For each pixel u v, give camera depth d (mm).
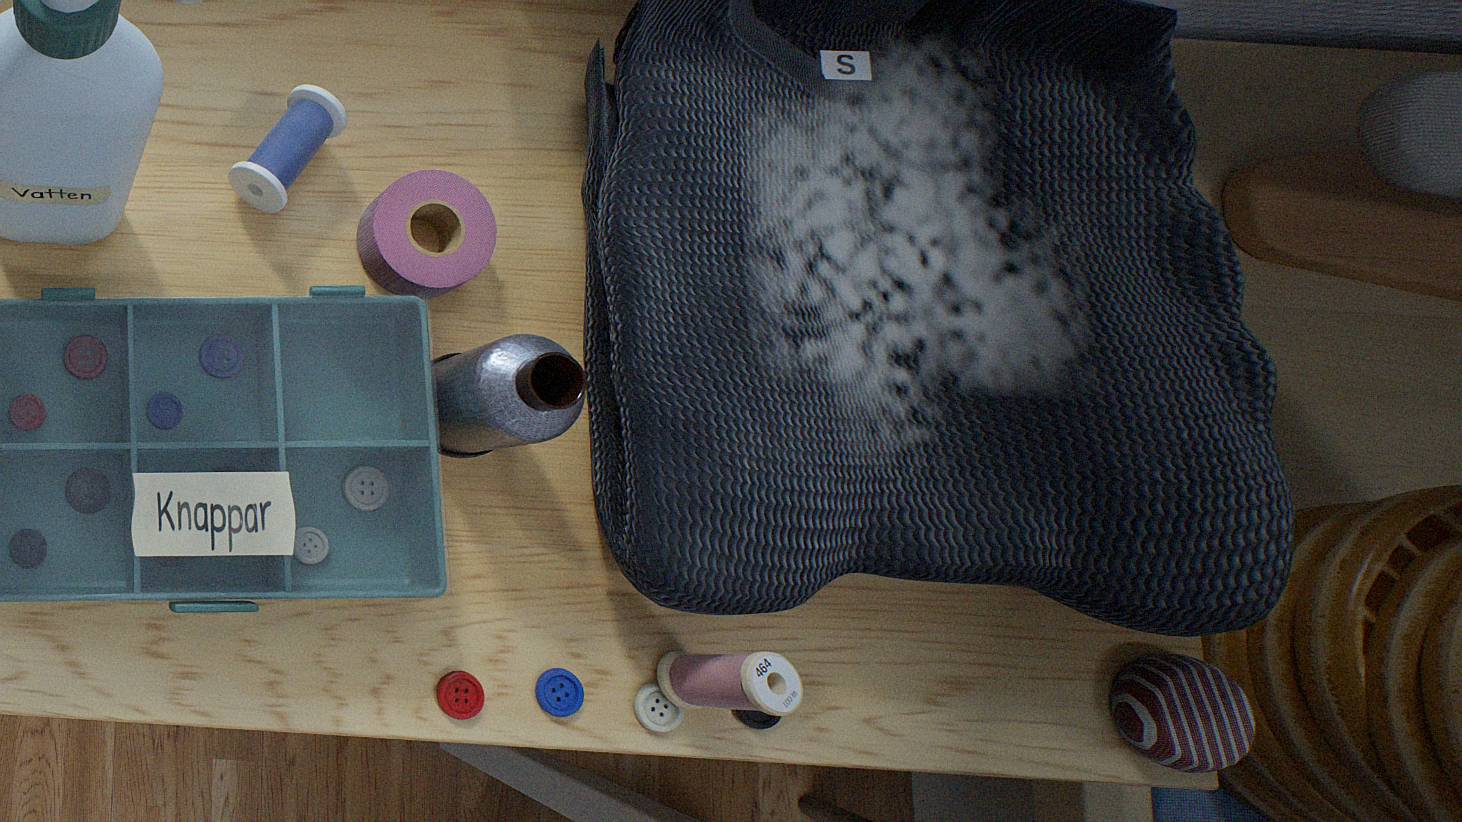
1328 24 505
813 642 377
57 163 308
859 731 372
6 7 416
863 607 379
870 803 1151
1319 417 474
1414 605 376
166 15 416
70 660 376
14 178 324
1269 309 482
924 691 375
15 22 243
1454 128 384
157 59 274
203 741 1160
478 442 354
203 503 349
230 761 1157
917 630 378
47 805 1149
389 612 379
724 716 373
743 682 332
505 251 401
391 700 374
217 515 348
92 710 373
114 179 325
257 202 396
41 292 362
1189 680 360
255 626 378
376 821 1147
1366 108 398
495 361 332
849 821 1092
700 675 352
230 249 400
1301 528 426
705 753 371
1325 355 478
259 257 400
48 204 348
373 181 405
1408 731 368
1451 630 358
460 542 383
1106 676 376
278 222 402
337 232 402
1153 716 360
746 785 1154
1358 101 498
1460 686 352
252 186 392
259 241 401
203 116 409
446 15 416
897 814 1149
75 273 399
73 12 229
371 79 412
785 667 334
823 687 375
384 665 376
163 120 409
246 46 414
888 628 378
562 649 377
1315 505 467
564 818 1148
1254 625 418
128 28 262
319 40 414
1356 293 483
